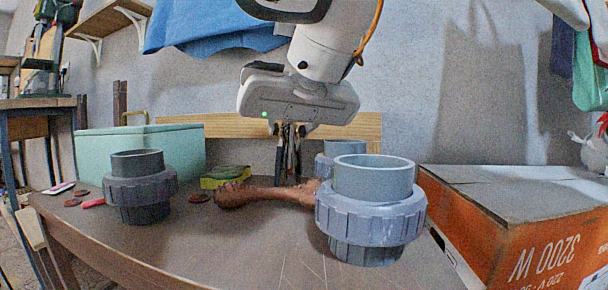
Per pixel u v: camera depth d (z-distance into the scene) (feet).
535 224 0.562
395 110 1.902
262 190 0.983
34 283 1.664
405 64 1.818
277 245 0.688
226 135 1.951
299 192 0.946
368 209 0.494
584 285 0.436
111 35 2.470
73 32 1.977
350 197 0.560
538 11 1.274
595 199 0.496
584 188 0.680
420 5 1.683
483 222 0.778
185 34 1.811
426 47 1.746
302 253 0.642
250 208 0.993
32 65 1.849
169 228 0.752
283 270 0.558
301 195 0.926
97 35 2.356
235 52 2.125
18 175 4.674
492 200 0.834
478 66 1.645
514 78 1.549
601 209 0.408
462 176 1.308
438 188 1.336
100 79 2.614
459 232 0.983
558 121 1.430
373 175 0.519
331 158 1.127
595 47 0.570
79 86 2.776
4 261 1.597
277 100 1.076
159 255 0.574
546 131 1.504
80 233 0.601
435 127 1.841
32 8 3.381
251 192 0.973
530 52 1.431
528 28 1.379
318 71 0.881
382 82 1.890
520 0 1.333
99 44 2.535
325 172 1.119
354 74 1.932
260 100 1.046
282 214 0.933
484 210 0.810
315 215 0.637
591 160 0.930
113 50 2.487
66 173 3.220
